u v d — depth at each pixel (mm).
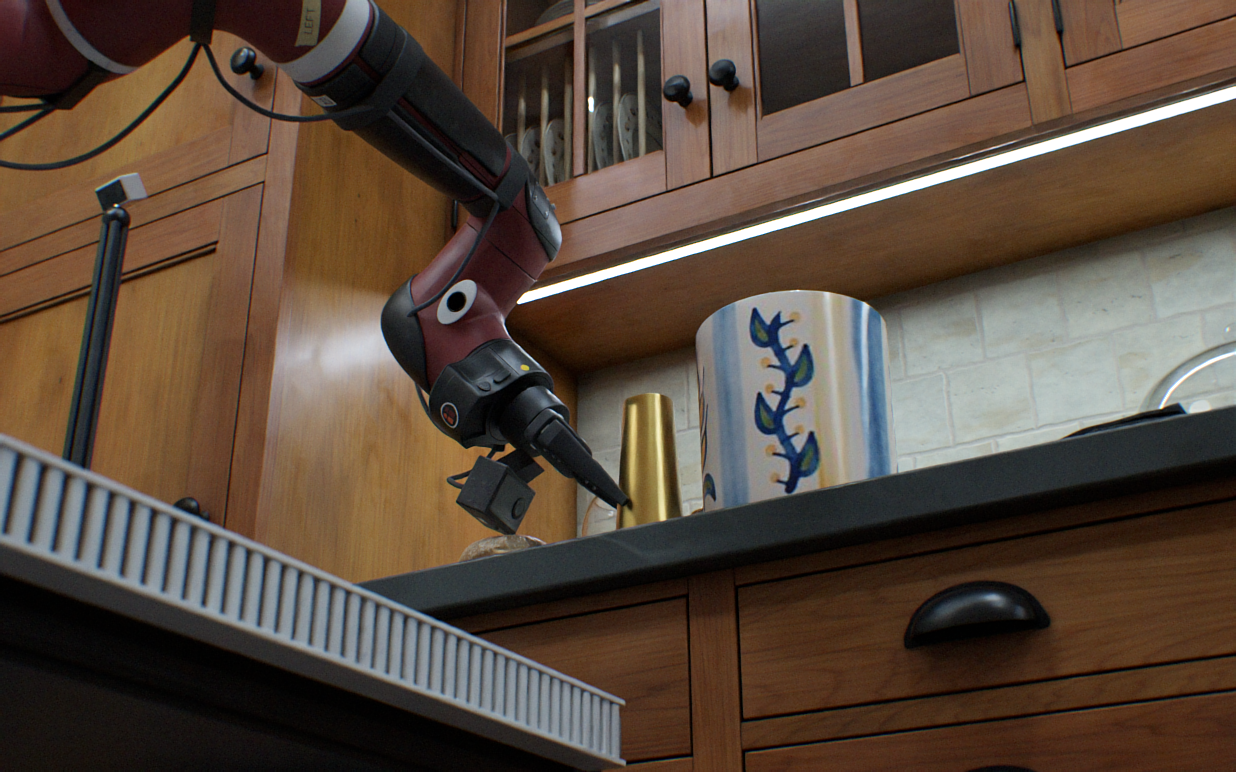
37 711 926
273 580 740
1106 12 1533
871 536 1110
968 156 1626
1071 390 1741
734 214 1670
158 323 1644
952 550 1084
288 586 749
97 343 1468
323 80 1203
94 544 647
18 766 1068
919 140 1586
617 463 2019
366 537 1606
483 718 875
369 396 1668
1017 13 1586
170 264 1669
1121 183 1684
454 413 1305
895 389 1855
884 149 1603
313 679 811
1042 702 1011
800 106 1686
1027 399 1764
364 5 1204
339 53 1188
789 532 1126
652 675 1165
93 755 1038
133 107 1828
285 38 1165
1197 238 1737
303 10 1155
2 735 982
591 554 1206
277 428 1501
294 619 752
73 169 1840
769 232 1771
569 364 2077
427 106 1251
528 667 927
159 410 1587
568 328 1982
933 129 1582
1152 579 1007
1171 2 1501
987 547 1072
